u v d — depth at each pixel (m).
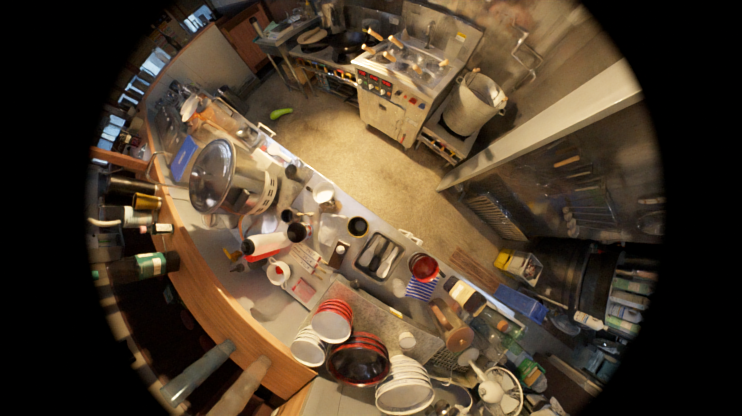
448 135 1.015
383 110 0.991
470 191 1.312
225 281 0.355
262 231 0.564
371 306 0.418
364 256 0.550
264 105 1.510
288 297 0.526
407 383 0.249
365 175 1.414
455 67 0.681
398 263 0.526
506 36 0.417
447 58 0.690
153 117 0.492
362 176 1.413
